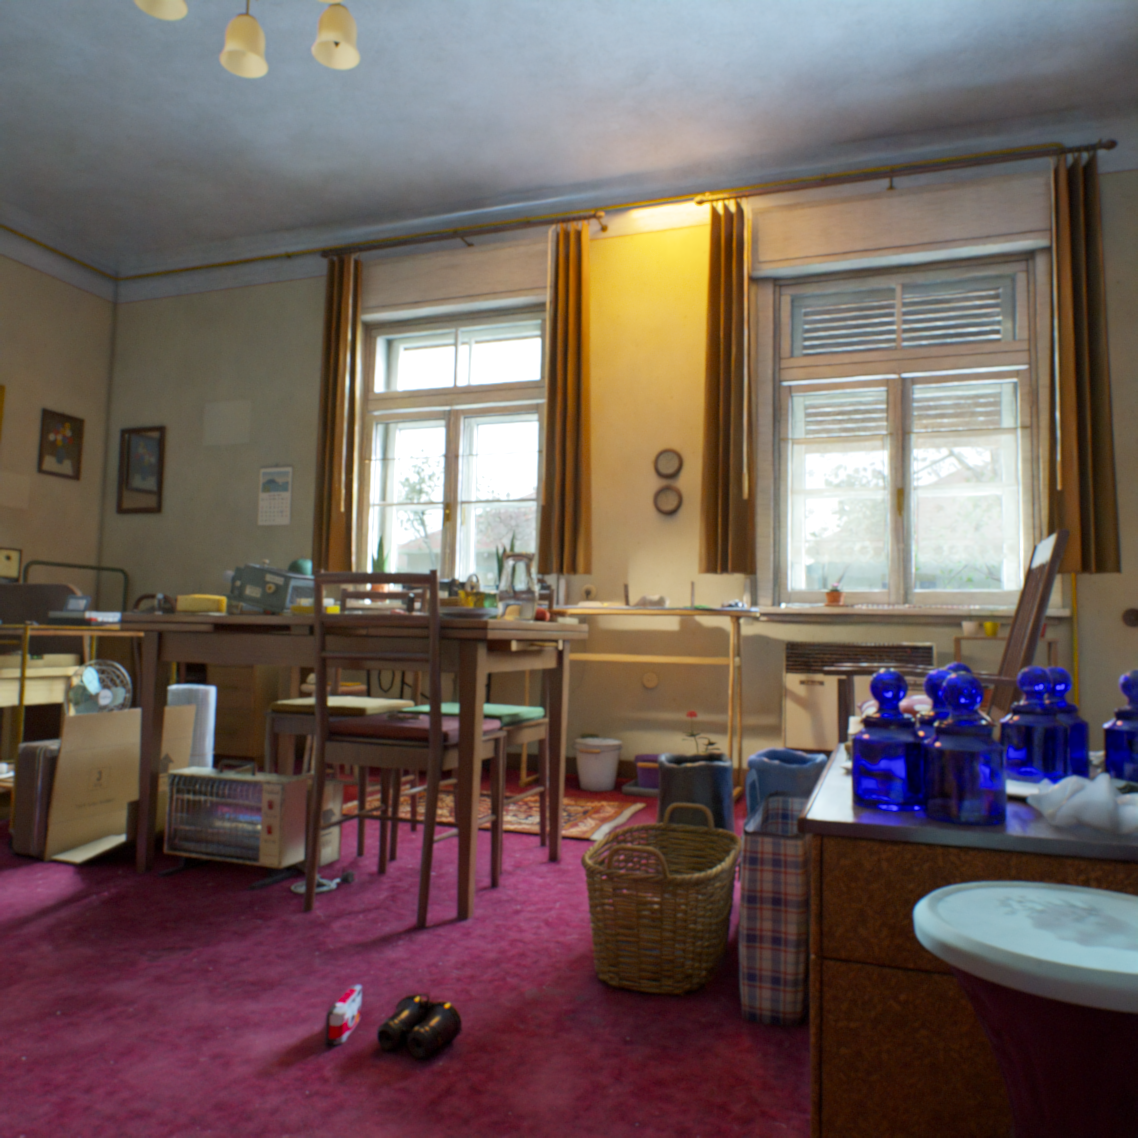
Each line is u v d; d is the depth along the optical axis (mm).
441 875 2696
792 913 1706
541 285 4878
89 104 4239
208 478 5674
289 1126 1313
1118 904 976
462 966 1964
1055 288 3863
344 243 5473
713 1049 1592
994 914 936
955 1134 1159
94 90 4126
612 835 2155
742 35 3661
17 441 5369
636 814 3683
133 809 2650
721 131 4366
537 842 3151
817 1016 1227
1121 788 1422
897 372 4335
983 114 4169
